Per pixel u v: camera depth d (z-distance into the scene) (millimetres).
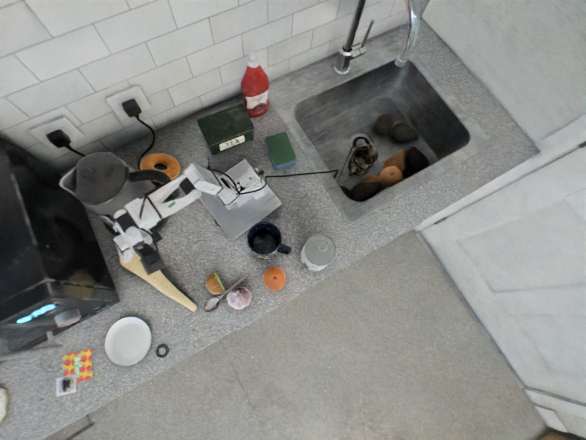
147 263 588
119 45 640
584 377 1207
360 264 1735
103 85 702
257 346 1594
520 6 821
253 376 1551
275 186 881
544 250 1117
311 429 1487
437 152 1104
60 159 830
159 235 789
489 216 1261
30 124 694
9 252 540
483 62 985
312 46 944
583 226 953
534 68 861
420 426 1502
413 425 1503
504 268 1335
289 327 1626
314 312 1651
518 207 1118
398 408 1524
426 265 1743
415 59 1030
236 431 1477
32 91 631
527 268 1224
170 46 702
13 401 704
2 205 565
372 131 1140
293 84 985
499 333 1551
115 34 616
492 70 971
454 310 1672
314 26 874
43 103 666
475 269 1496
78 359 732
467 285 1609
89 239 764
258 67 775
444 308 1674
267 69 934
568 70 791
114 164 648
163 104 847
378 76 1067
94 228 831
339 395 1535
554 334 1252
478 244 1413
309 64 1014
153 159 840
